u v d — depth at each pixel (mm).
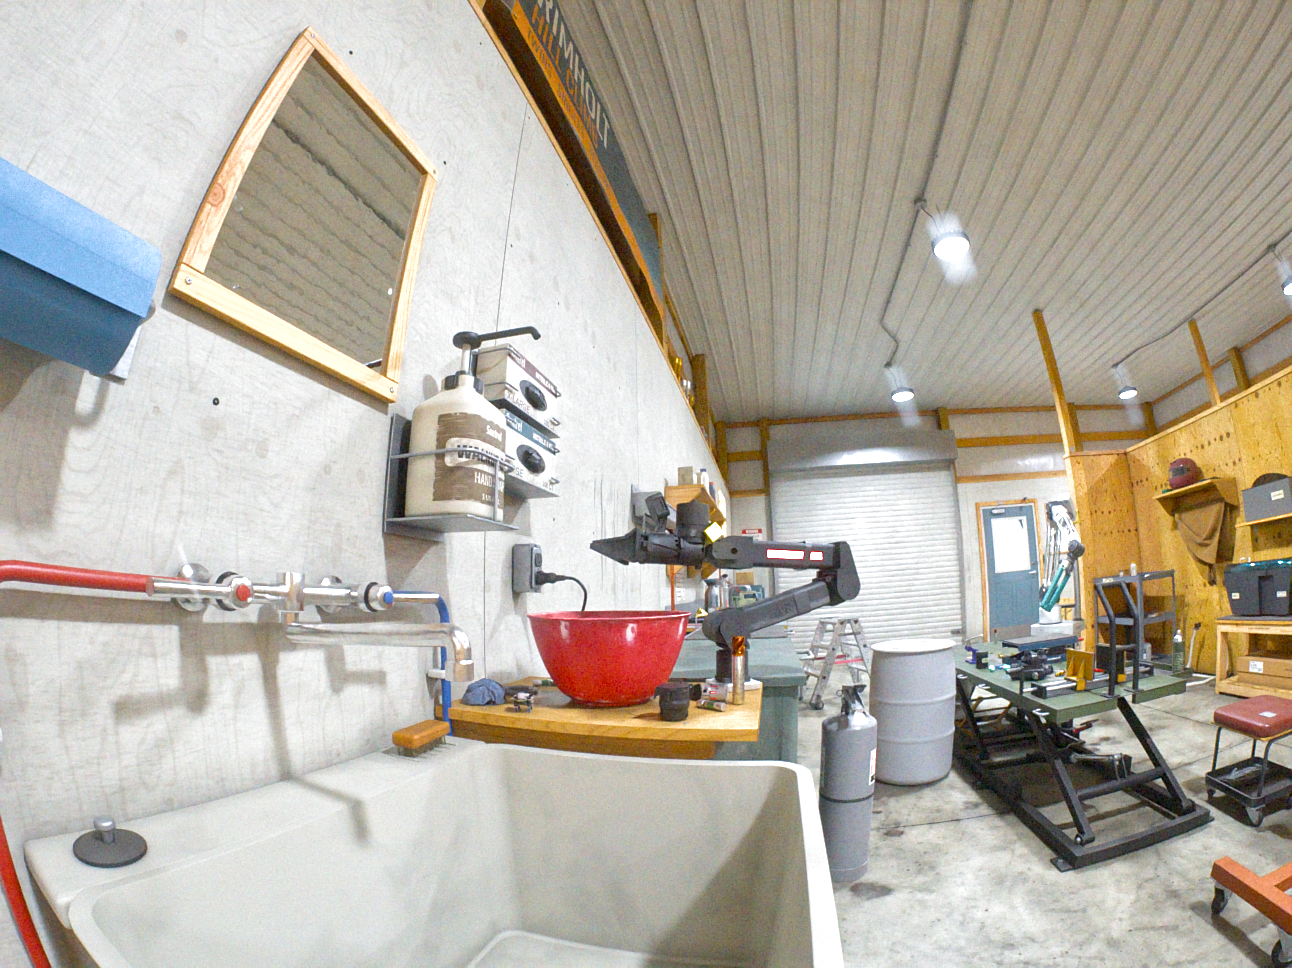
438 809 551
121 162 265
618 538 899
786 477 7524
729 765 598
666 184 3037
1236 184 1591
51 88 160
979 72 1772
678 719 689
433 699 761
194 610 379
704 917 547
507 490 1050
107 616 292
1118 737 1930
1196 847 774
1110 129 1781
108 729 268
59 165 202
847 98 2184
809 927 251
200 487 406
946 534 6726
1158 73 1214
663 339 3143
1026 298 3921
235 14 326
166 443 367
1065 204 2580
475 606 917
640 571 2129
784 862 520
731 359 5791
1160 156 1772
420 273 785
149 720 313
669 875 576
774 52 1946
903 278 3940
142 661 320
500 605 1007
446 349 867
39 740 200
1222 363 4041
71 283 180
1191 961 387
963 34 1546
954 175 2622
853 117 2318
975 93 1921
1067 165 2216
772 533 7466
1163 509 3047
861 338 5132
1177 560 2838
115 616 300
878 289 4157
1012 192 2613
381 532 687
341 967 322
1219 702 1747
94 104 212
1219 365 4115
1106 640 3399
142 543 337
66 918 121
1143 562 3349
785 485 7512
